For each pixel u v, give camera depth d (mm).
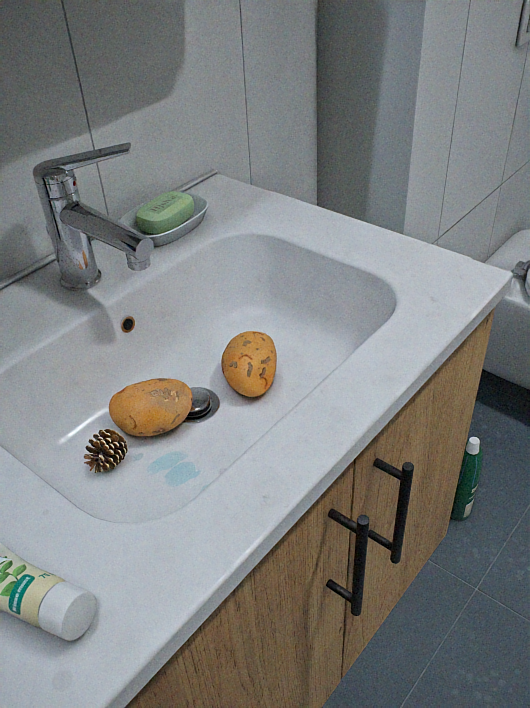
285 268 914
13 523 562
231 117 1050
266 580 610
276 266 922
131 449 774
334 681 949
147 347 856
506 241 1735
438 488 985
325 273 875
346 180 1258
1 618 496
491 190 1511
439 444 894
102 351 807
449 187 1320
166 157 976
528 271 1556
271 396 831
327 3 1092
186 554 531
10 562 505
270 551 591
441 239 1392
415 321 747
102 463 739
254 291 947
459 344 750
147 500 716
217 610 553
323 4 1098
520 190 1673
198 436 785
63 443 775
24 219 831
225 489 579
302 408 651
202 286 908
